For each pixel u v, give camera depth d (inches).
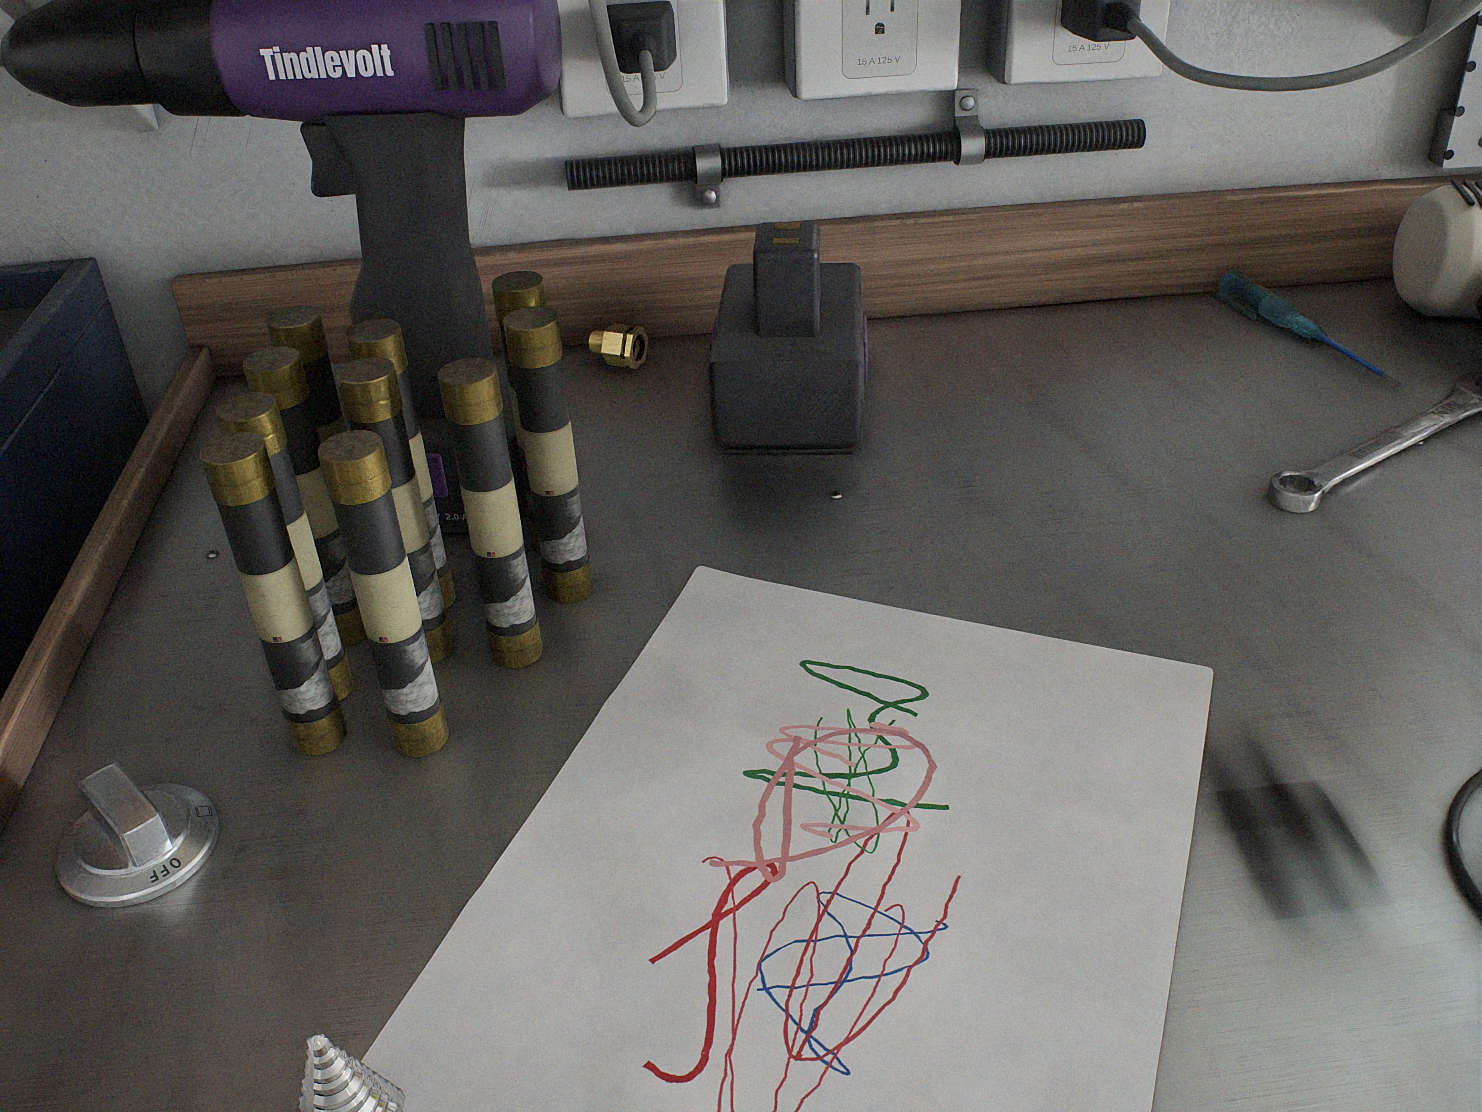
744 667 20.25
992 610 21.18
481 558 19.39
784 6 26.27
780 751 18.63
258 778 18.73
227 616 21.98
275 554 17.16
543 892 16.75
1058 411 26.42
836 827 17.45
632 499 24.41
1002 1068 14.36
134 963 16.08
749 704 19.55
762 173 27.91
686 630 21.07
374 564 17.00
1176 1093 14.03
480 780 18.51
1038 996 15.11
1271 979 15.16
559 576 21.51
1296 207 29.73
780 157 27.68
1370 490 23.57
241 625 21.75
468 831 17.72
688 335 30.20
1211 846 16.89
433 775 18.63
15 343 24.48
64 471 25.58
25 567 23.58
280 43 18.89
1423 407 25.95
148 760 19.13
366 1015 15.34
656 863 17.07
